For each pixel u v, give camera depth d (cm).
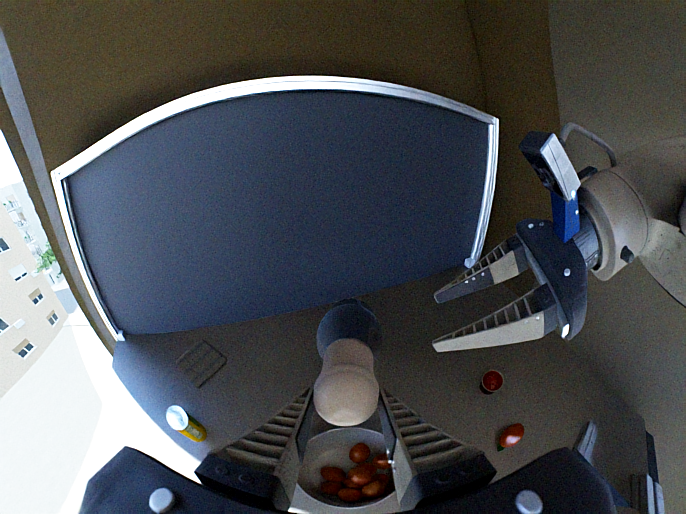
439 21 51.6
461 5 43.9
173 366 54.1
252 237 65.7
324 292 84.3
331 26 48.3
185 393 46.6
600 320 35.3
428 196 81.9
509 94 63.1
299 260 74.8
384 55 59.7
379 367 62.2
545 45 25.6
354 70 60.7
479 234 101.3
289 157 59.3
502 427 34.9
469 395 49.0
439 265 101.6
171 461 22.1
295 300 81.3
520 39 34.2
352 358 12.8
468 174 84.5
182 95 44.8
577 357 41.8
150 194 46.8
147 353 54.7
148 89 35.6
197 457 27.8
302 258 74.9
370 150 66.4
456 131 73.1
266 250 69.1
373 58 59.6
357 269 84.9
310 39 49.9
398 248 87.6
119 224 44.2
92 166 29.2
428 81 69.2
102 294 47.0
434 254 96.9
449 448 5.2
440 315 79.7
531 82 45.8
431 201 83.4
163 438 27.9
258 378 57.4
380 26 51.6
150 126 37.4
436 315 79.9
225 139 50.3
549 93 39.7
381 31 53.2
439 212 87.4
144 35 20.2
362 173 69.0
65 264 37.8
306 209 68.0
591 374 30.5
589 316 42.5
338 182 67.7
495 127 73.8
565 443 17.0
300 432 7.0
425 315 80.3
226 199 57.8
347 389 9.5
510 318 12.8
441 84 71.1
